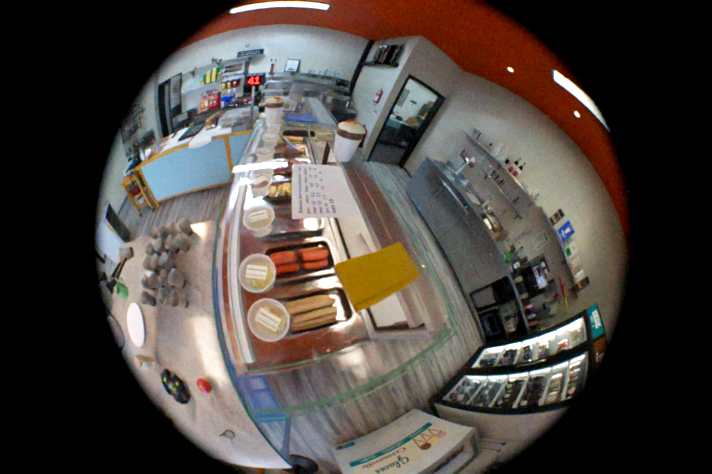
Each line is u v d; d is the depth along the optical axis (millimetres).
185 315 320
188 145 737
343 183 408
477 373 990
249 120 1121
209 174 1272
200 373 212
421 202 2552
